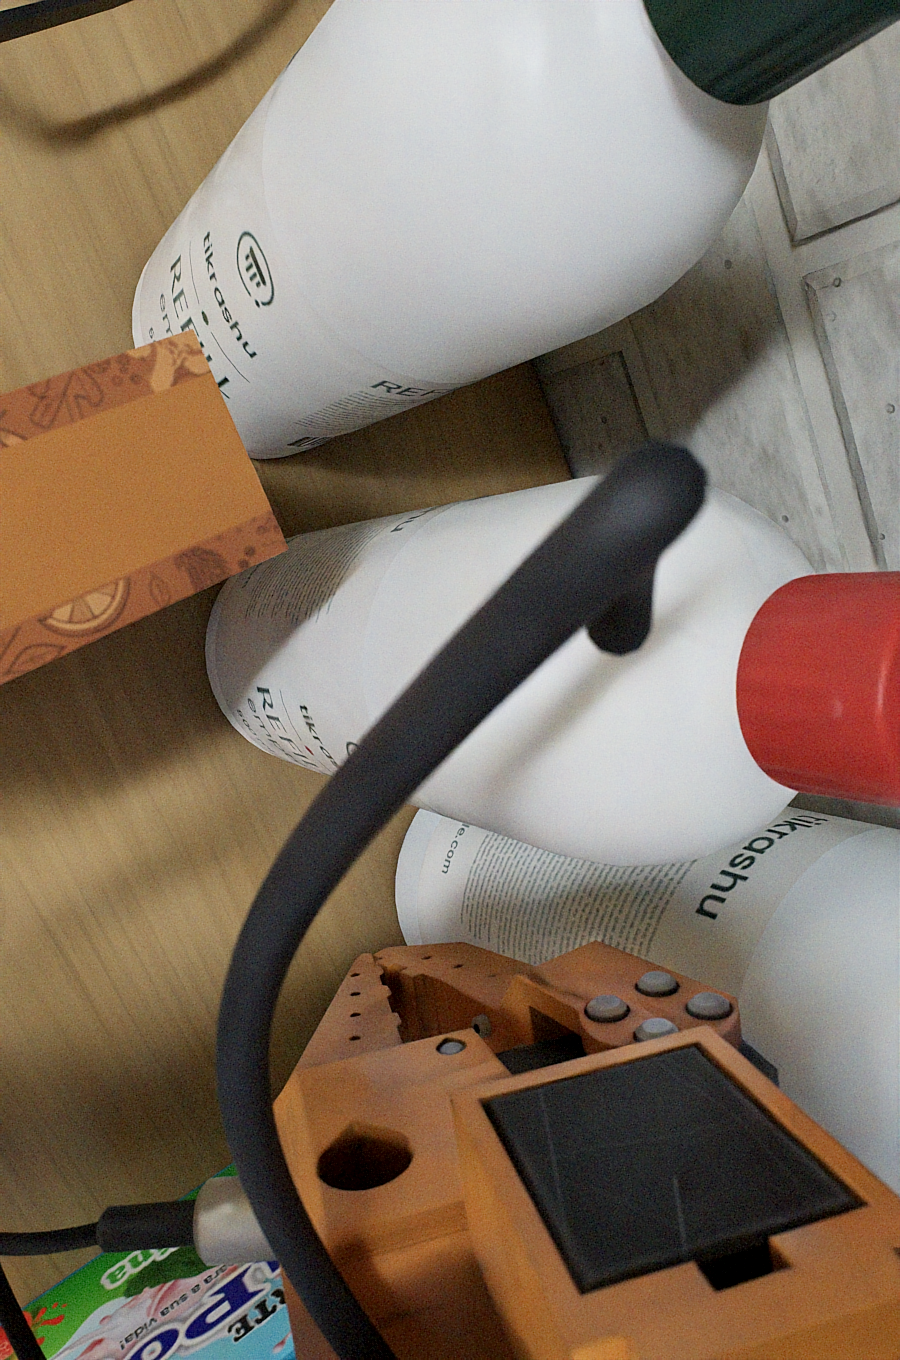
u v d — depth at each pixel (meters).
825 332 0.242
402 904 0.307
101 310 0.261
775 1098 0.092
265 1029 0.077
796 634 0.122
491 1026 0.163
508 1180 0.086
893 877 0.182
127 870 0.274
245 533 0.153
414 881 0.300
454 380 0.190
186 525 0.148
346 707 0.194
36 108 0.250
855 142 0.215
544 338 0.160
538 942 0.243
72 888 0.267
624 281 0.145
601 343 0.313
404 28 0.129
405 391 0.196
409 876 0.303
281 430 0.240
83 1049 0.270
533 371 0.331
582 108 0.124
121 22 0.259
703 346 0.275
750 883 0.200
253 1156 0.085
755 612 0.135
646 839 0.148
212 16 0.271
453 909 0.278
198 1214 0.131
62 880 0.265
